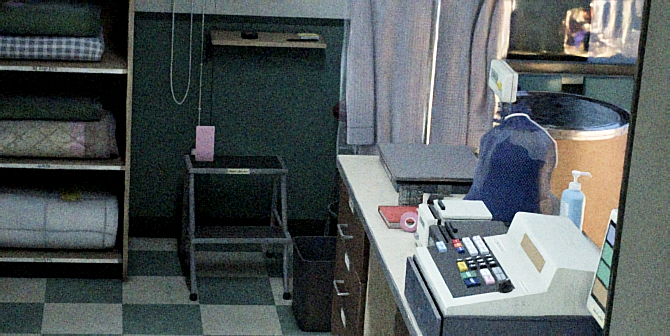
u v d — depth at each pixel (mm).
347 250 5101
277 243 7107
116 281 6550
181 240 6825
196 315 6261
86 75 6785
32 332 6003
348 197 5103
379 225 4620
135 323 6147
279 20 6846
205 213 7076
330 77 6956
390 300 4833
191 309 6316
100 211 6513
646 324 830
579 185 4586
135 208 7027
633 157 856
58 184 6753
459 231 4188
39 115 6390
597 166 5890
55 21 6247
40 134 6352
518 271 3842
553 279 3701
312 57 6918
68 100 6498
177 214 7061
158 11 6770
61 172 6903
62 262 6526
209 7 6793
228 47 6857
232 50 6863
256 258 6909
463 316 3695
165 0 6759
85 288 6456
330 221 6952
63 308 6243
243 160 6647
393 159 5062
